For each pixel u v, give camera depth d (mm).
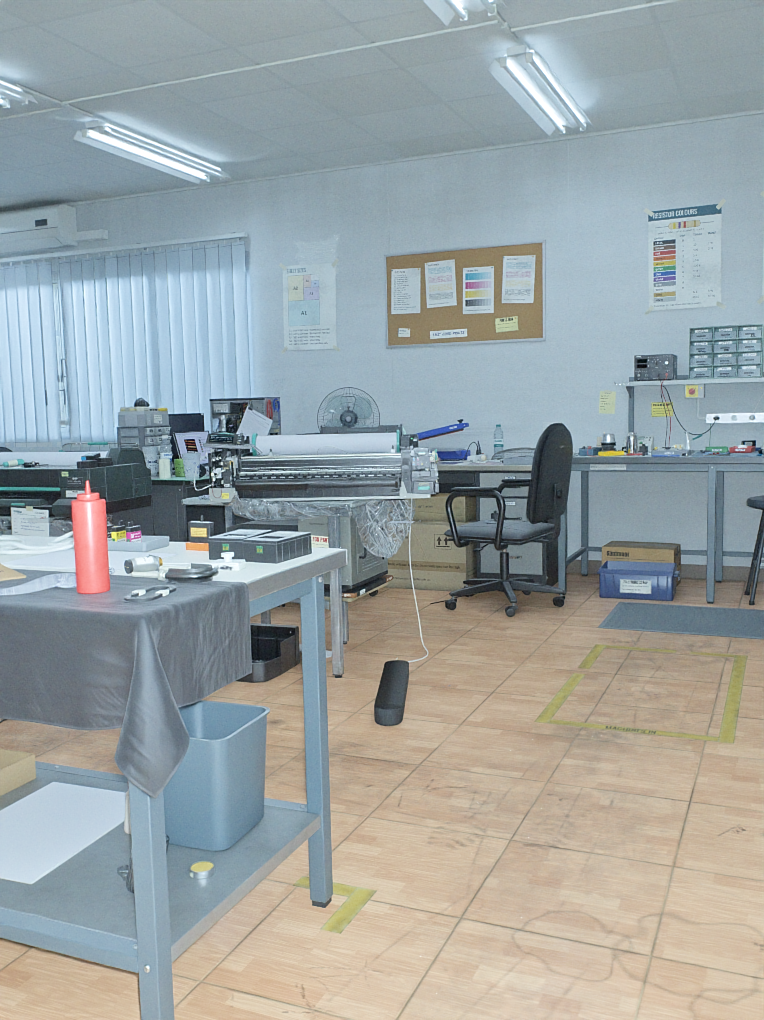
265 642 4217
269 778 2885
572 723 3309
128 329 7320
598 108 5399
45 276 7576
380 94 5066
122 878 1829
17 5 3863
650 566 5570
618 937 1985
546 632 4636
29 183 6829
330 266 6673
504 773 2880
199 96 5029
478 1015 1743
